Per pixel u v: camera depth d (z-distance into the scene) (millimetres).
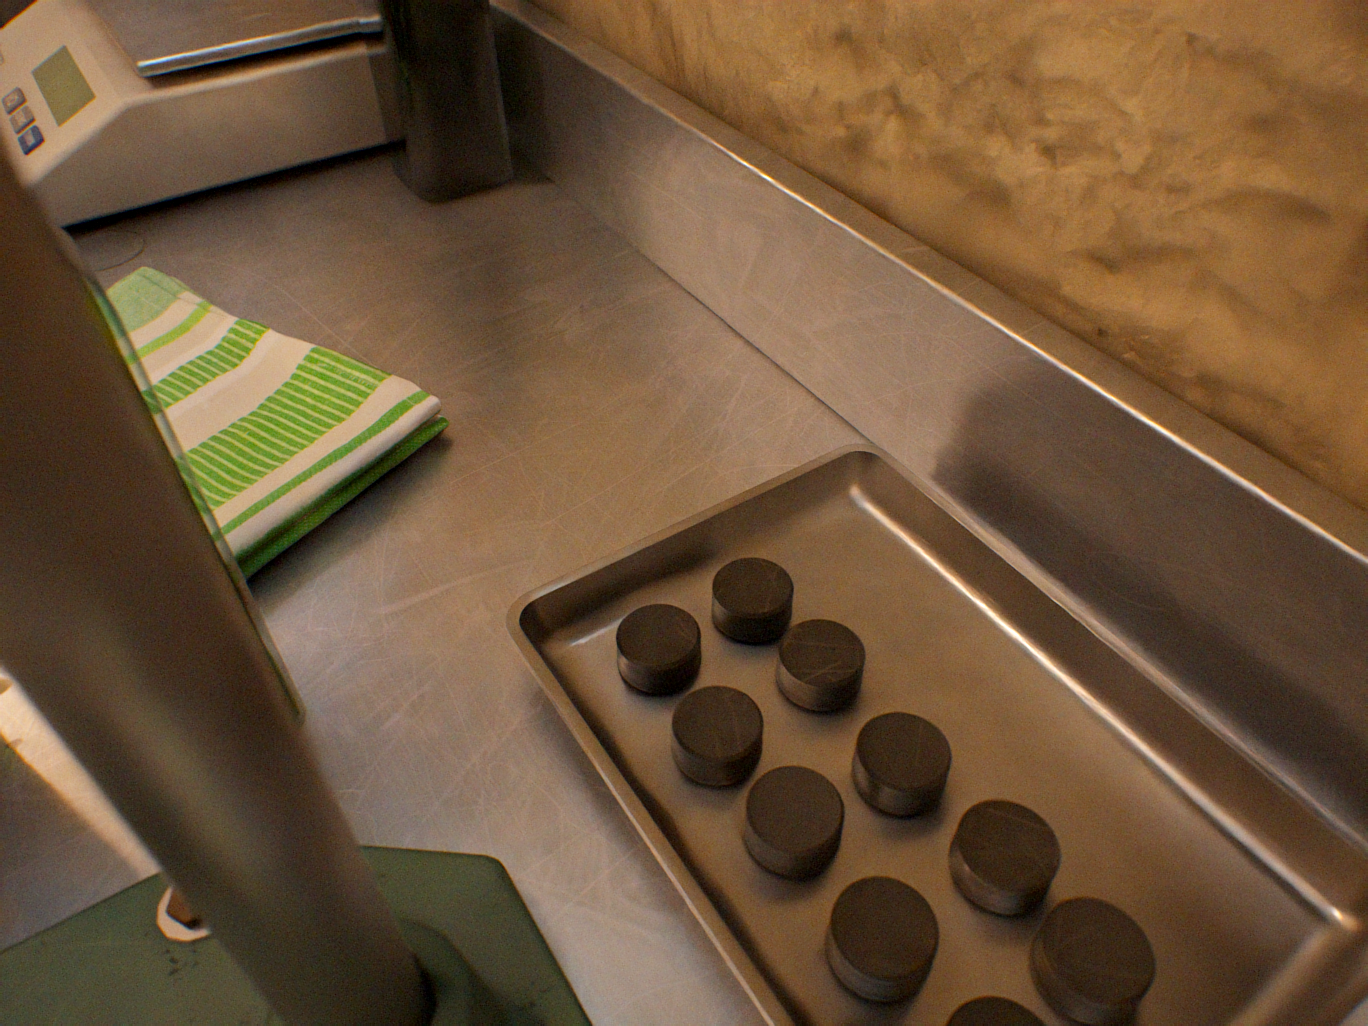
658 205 581
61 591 119
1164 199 337
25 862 343
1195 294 341
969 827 327
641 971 315
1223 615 353
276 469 457
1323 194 293
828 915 325
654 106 543
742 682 391
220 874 166
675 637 385
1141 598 383
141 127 628
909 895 311
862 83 436
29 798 360
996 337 393
